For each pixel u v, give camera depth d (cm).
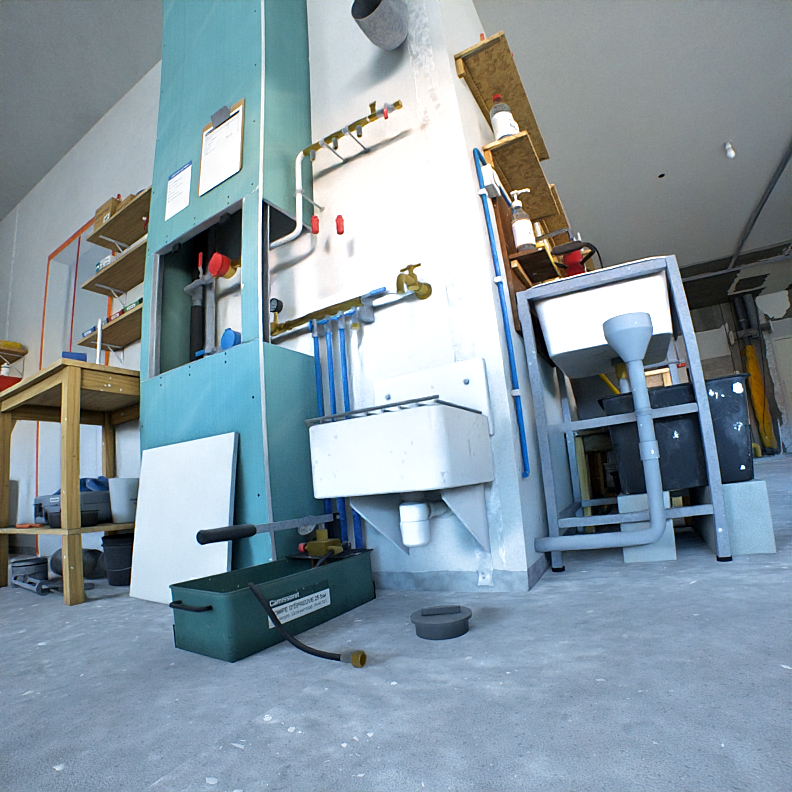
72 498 127.0
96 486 163.3
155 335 152.7
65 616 109.0
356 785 39.7
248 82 140.9
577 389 199.4
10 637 93.3
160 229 156.7
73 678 68.8
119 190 237.1
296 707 57.4
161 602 121.8
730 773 35.7
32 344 281.5
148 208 193.2
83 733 51.7
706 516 120.9
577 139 333.0
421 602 110.2
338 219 131.0
